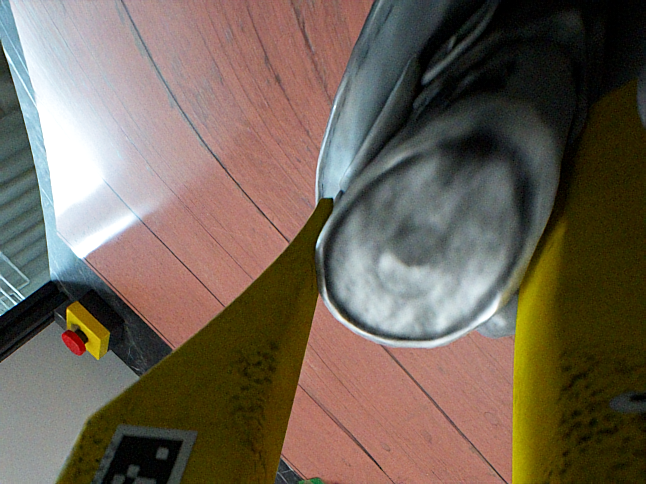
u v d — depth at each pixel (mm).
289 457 630
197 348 91
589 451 58
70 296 690
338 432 510
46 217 562
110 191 447
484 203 87
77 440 85
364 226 96
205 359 88
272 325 90
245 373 83
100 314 623
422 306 106
